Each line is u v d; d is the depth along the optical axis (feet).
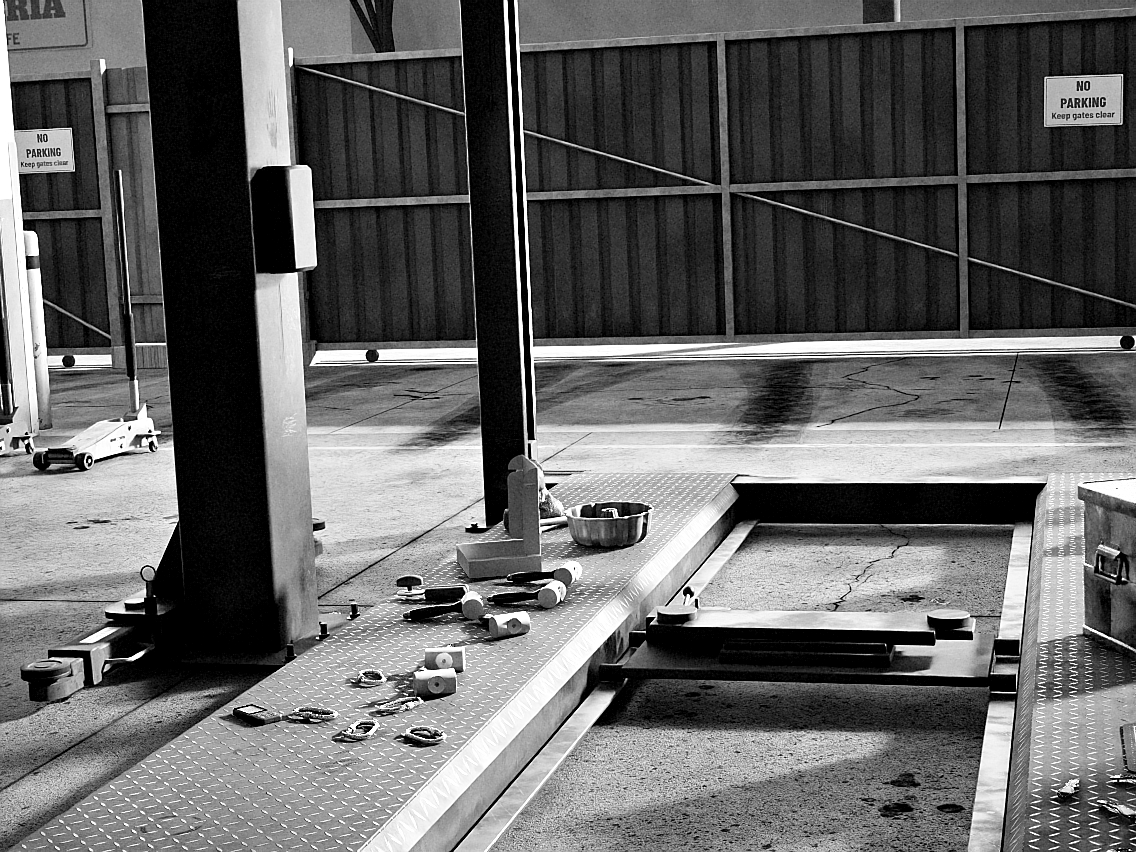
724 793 12.760
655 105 40.453
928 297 39.607
